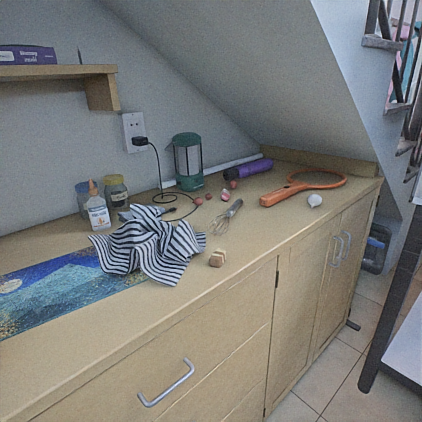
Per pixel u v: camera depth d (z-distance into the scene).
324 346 1.229
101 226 0.737
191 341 0.528
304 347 1.046
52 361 0.386
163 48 0.845
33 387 0.352
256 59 0.700
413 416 1.019
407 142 1.212
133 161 0.946
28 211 0.775
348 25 0.569
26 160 0.734
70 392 0.370
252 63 0.725
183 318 0.492
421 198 0.733
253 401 0.852
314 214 0.766
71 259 0.619
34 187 0.767
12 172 0.720
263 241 0.652
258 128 1.175
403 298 0.864
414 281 1.699
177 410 0.573
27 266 0.606
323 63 0.607
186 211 0.828
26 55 0.541
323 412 1.055
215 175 1.136
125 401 0.456
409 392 1.100
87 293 0.512
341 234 0.910
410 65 2.903
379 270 1.731
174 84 0.958
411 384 0.934
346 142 0.940
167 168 1.049
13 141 0.701
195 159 0.949
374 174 1.010
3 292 0.525
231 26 0.617
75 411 0.391
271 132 1.155
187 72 0.939
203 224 0.746
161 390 0.513
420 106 1.254
